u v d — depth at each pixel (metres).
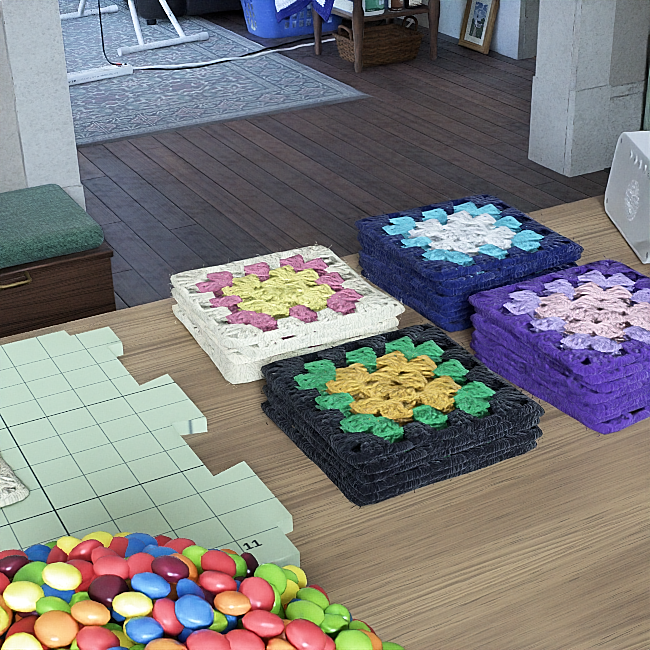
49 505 0.660
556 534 0.642
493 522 0.653
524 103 4.013
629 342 0.743
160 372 0.815
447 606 0.591
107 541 0.407
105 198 3.290
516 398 0.706
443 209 0.954
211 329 0.803
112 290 2.354
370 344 0.771
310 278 0.869
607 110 3.317
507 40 4.559
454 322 0.872
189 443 0.733
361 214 3.135
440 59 4.571
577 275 0.848
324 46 4.803
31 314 2.291
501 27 4.573
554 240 0.892
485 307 0.795
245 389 0.791
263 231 3.044
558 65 3.272
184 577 0.370
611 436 0.728
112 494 0.668
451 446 0.677
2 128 2.547
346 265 0.887
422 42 4.824
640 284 0.819
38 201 2.418
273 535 0.631
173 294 0.871
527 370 0.770
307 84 4.272
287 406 0.729
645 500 0.668
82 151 3.666
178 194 3.303
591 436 0.729
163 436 0.722
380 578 0.612
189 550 0.393
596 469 0.697
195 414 0.744
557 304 0.795
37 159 2.591
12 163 2.588
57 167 2.620
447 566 0.620
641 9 3.267
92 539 0.397
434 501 0.672
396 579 0.611
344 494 0.675
